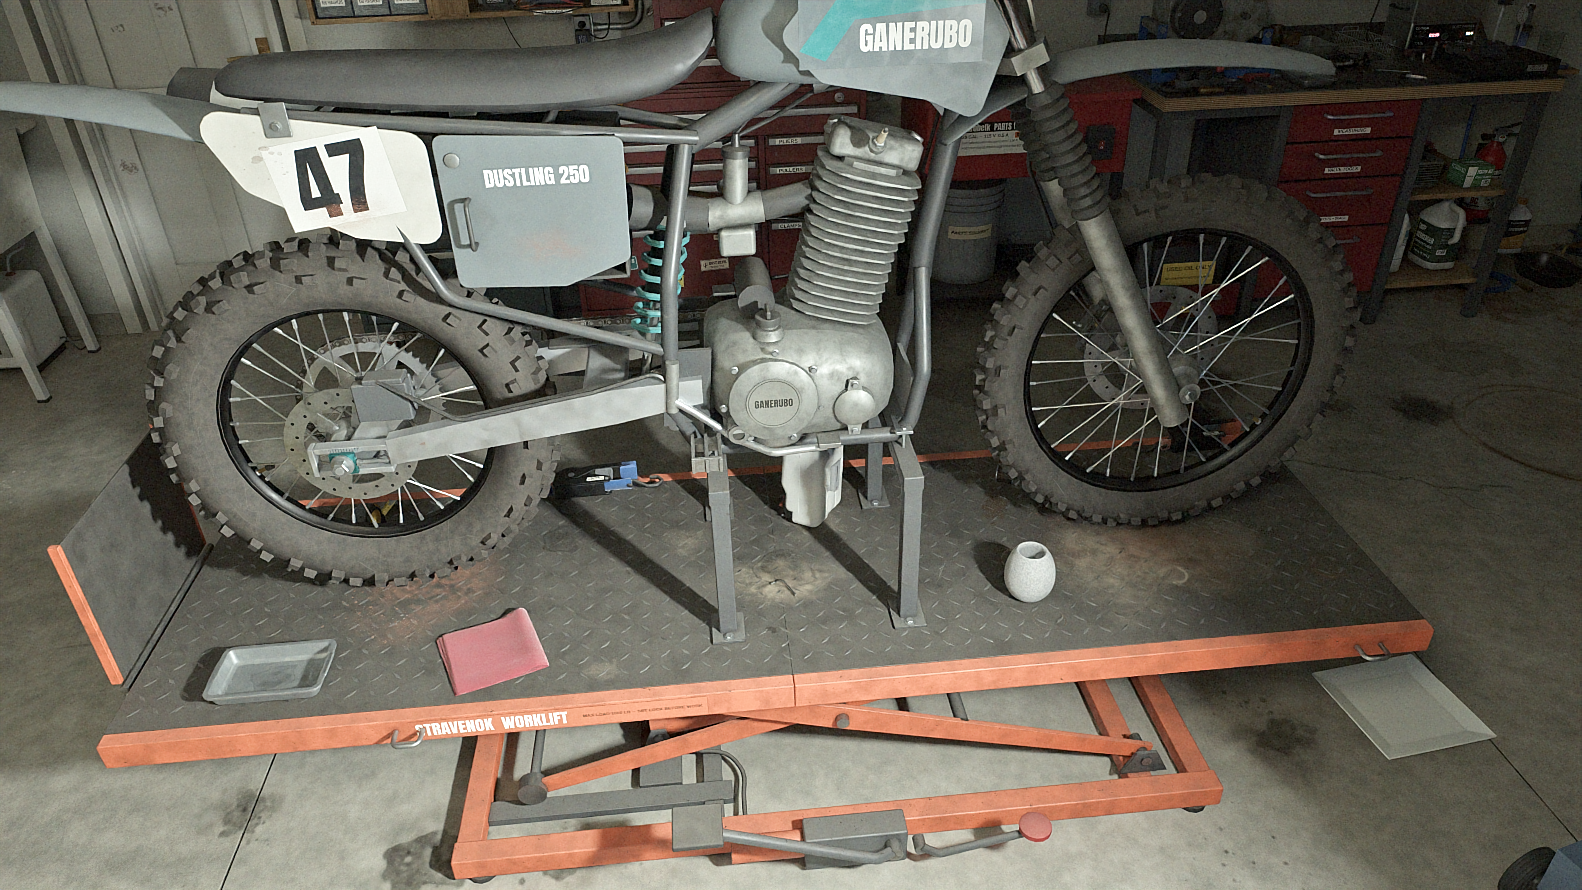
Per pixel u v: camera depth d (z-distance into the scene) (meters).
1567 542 2.933
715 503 1.807
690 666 1.892
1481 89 3.629
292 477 3.374
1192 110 3.605
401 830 2.217
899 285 4.414
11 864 2.170
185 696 1.860
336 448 1.778
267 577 2.137
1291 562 2.096
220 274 1.710
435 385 1.895
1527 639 2.614
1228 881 2.067
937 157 1.735
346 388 1.781
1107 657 1.884
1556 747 2.327
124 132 4.003
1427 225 4.094
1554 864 1.910
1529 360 3.824
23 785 2.344
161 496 2.065
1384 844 2.129
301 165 1.559
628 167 3.662
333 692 1.859
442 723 1.809
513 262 1.666
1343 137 3.712
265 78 1.522
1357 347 3.942
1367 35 4.051
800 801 2.255
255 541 1.931
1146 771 2.235
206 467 1.855
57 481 3.389
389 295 1.720
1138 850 2.132
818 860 2.081
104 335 4.304
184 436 1.815
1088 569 2.094
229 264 1.745
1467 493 3.140
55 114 1.522
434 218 1.618
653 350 1.751
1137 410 3.595
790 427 1.788
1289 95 3.575
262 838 2.209
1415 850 2.116
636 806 2.217
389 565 1.992
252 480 1.917
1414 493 3.147
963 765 2.326
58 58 3.777
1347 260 3.960
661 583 2.090
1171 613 1.979
